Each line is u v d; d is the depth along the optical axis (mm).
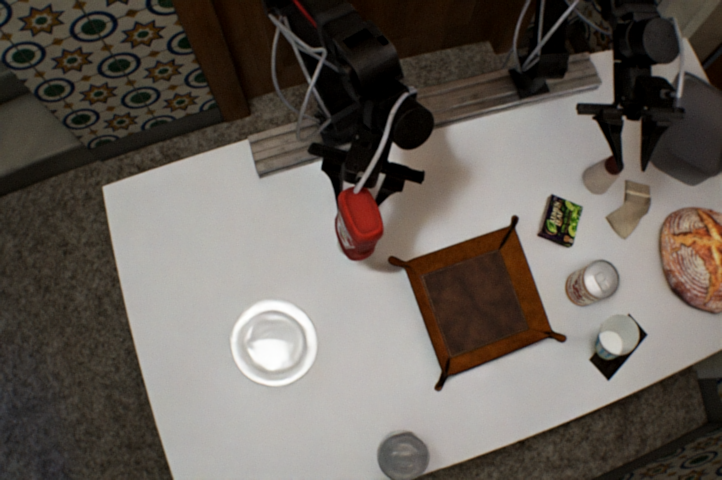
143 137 1893
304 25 931
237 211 1180
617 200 1202
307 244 1168
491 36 2040
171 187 1188
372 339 1130
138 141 1906
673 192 1210
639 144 1233
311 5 784
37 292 1845
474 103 1206
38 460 1716
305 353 1107
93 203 1918
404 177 884
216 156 1205
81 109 1593
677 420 1790
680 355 1130
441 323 1134
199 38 1468
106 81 1511
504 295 1148
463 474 1750
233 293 1143
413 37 1923
